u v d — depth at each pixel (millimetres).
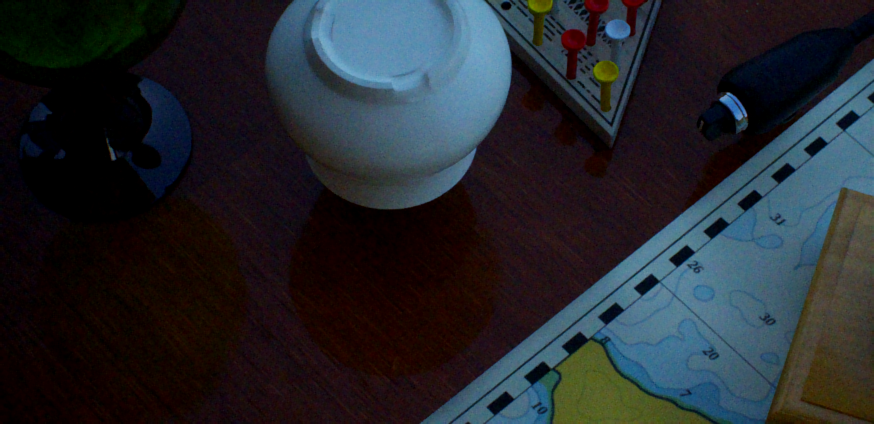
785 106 978
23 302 961
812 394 899
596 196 998
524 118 1018
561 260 980
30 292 964
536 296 971
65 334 953
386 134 890
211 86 1022
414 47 900
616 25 1001
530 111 1021
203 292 966
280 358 951
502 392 946
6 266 970
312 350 954
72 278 968
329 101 892
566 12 1037
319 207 991
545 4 1006
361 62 895
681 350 959
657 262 981
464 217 990
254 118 1014
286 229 984
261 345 954
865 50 1044
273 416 937
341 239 983
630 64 1022
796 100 981
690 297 972
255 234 982
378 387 945
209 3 1047
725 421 942
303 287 969
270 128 1011
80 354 949
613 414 942
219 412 937
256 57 1031
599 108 1009
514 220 990
